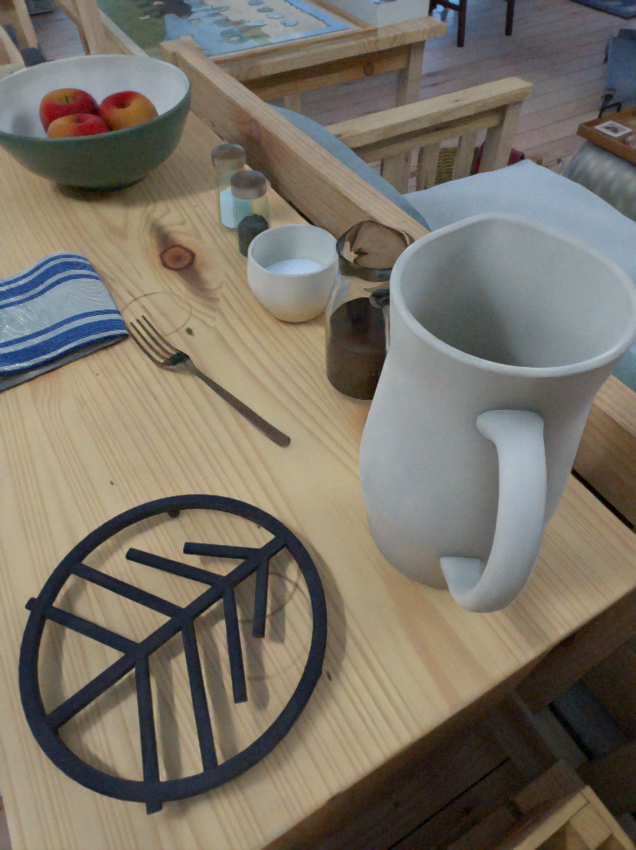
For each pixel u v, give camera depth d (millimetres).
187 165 746
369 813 977
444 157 2037
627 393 457
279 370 505
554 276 283
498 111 1422
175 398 485
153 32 1351
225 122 890
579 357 285
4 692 337
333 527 405
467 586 294
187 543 378
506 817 593
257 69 1244
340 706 331
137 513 393
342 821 722
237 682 323
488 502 280
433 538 308
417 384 252
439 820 970
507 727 874
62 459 445
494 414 232
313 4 1486
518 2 3861
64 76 737
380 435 301
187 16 1425
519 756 878
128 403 482
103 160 616
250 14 1438
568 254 273
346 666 345
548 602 369
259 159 833
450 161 2052
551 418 241
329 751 316
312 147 732
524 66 3131
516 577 223
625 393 457
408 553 340
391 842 952
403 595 373
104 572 385
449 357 222
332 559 389
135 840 291
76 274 558
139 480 432
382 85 2981
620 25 3545
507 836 524
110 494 424
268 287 502
